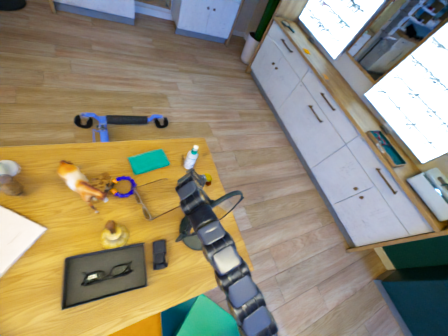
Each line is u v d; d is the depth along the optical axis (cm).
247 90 270.1
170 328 115.8
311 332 144.3
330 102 189.1
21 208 59.0
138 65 217.6
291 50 219.4
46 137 145.3
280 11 228.7
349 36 196.1
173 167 84.2
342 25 186.1
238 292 34.9
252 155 212.1
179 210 75.9
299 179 219.9
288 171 220.0
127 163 77.8
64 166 57.6
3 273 51.1
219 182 88.8
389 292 171.6
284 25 225.5
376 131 163.9
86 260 58.2
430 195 138.7
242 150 210.4
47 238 57.8
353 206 183.7
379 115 187.5
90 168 71.8
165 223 71.7
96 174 71.5
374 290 182.5
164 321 116.4
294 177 218.6
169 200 76.5
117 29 235.1
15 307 49.0
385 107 178.6
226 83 260.5
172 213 74.4
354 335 154.8
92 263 58.3
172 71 233.3
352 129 175.1
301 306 151.1
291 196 203.1
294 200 201.9
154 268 59.2
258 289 36.3
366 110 189.1
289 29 224.9
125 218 67.8
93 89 180.9
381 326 166.9
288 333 138.5
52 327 49.6
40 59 176.4
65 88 171.0
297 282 159.5
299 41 217.1
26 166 64.9
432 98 152.0
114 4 222.6
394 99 172.2
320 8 217.3
